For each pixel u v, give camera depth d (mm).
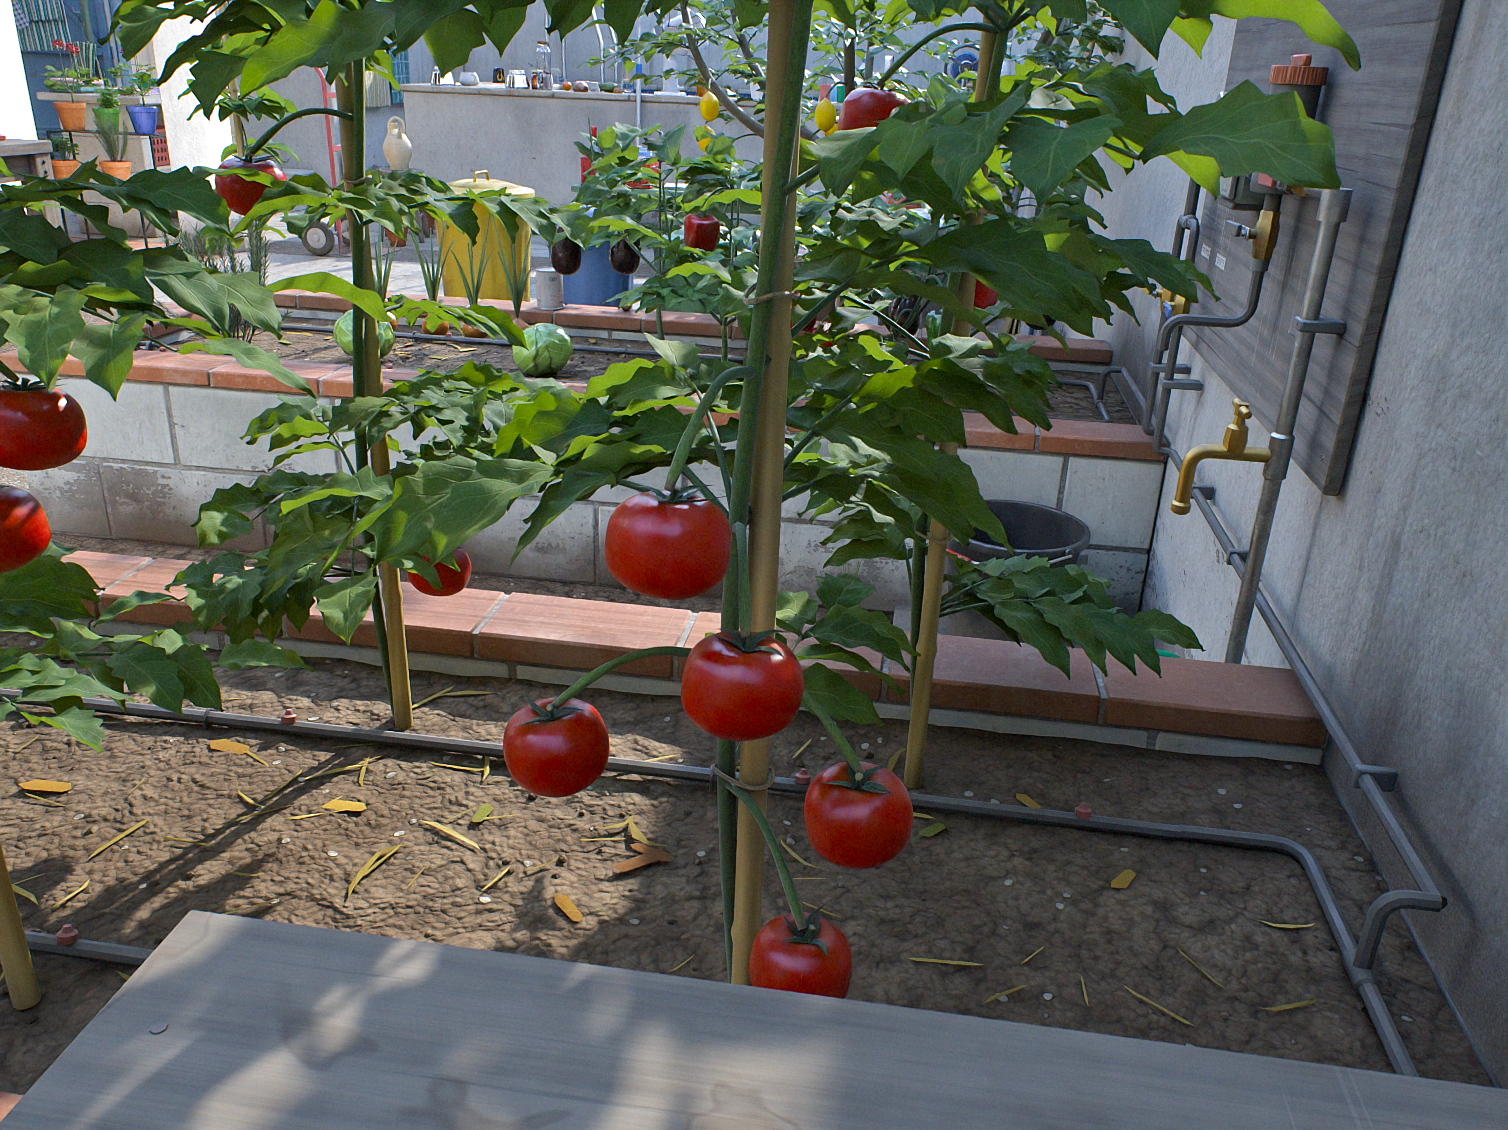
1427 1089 405
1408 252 1298
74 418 759
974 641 1530
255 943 449
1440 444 1179
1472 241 1149
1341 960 1084
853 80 3236
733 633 642
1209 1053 416
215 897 1119
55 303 716
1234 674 1473
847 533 1369
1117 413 2835
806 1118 384
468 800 1273
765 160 635
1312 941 1113
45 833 1195
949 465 1082
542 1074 396
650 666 1481
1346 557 1408
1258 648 1709
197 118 6451
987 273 719
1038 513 2443
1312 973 1074
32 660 840
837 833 692
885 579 2604
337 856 1179
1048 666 1474
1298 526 1582
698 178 2697
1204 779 1363
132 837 1192
